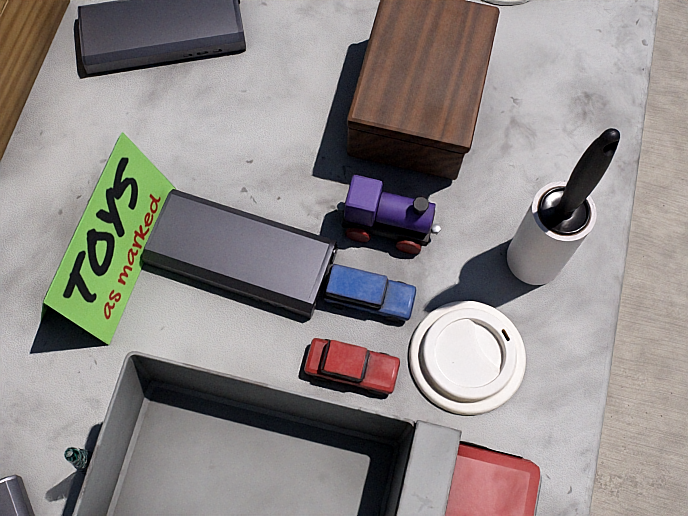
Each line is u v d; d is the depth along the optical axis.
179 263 0.724
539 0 0.847
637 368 1.477
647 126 1.643
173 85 0.807
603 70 0.820
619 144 0.792
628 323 1.505
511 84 0.813
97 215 0.680
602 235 0.760
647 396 1.460
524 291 0.741
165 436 0.624
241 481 0.614
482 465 0.564
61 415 0.698
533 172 0.781
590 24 0.838
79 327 0.724
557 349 0.723
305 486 0.613
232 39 0.804
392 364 0.701
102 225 0.688
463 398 0.693
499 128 0.796
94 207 0.676
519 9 0.843
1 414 0.697
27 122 0.791
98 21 0.805
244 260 0.724
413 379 0.713
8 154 0.780
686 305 1.518
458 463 0.565
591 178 0.583
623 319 1.508
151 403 0.632
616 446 1.430
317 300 0.730
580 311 0.735
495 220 0.764
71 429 0.694
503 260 0.751
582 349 0.724
